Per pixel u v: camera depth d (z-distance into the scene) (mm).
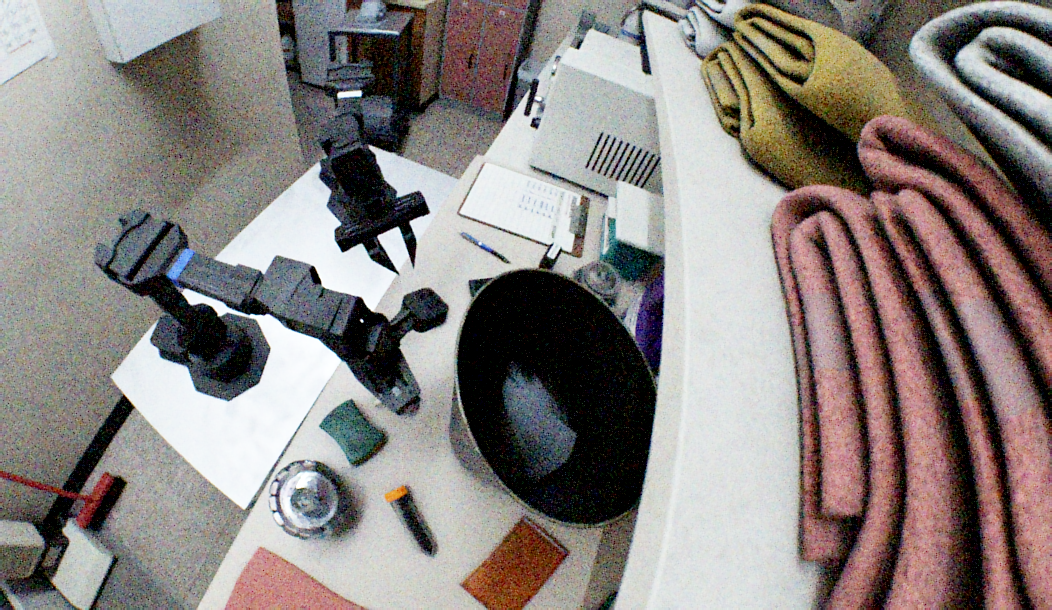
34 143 514
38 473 581
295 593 322
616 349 373
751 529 68
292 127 1618
